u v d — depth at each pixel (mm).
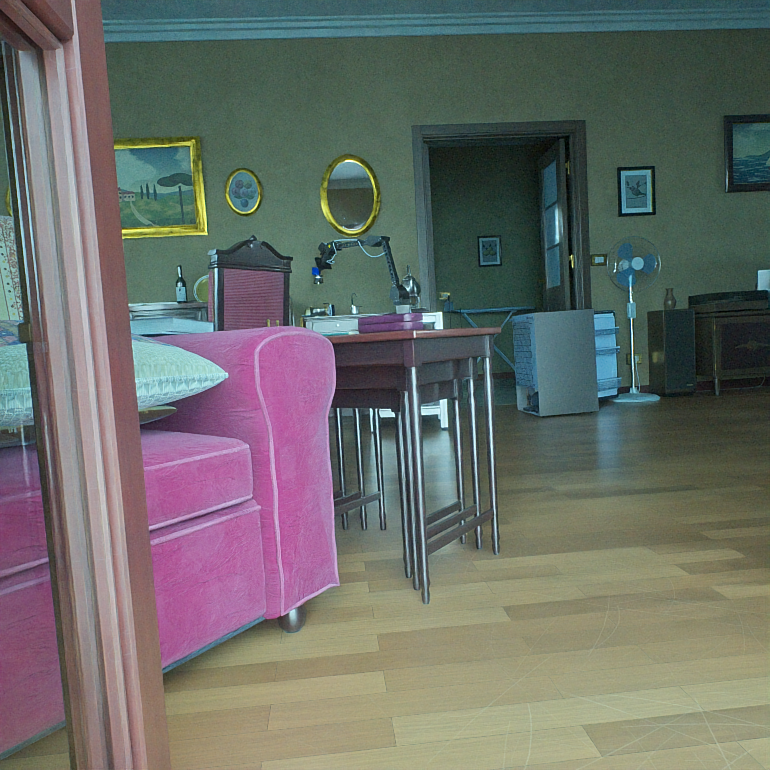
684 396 4806
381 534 1829
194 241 4707
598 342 4626
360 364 1366
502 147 7733
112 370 542
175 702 1013
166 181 4652
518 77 4821
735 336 4636
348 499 1815
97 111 546
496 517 1592
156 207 4660
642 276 4748
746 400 4345
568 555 1566
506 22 4720
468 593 1372
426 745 868
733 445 2813
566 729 884
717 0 4692
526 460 2761
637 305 5033
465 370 1581
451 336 1373
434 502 2149
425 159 4954
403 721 925
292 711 968
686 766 795
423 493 1309
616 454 2772
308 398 1171
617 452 2815
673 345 4779
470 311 7471
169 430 1259
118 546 545
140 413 1150
